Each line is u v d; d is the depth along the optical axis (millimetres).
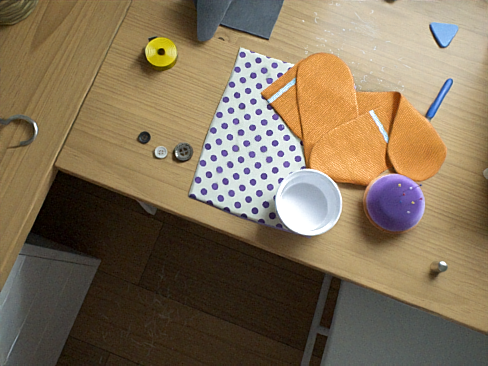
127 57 744
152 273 1411
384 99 737
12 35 746
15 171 703
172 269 1415
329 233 697
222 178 708
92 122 721
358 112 728
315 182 694
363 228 700
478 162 726
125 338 1372
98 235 1430
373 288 683
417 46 762
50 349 1207
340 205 659
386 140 722
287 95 734
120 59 743
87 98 729
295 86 737
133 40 751
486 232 704
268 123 728
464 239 701
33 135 709
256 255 1431
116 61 743
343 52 757
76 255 1120
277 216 698
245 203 701
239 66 745
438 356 949
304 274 1423
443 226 704
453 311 679
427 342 954
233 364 1366
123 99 730
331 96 731
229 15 760
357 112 727
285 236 694
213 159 713
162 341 1373
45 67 737
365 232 699
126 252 1422
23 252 822
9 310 861
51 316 1114
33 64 738
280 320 1394
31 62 738
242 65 745
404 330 958
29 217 696
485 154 729
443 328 961
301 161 717
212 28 736
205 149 716
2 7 696
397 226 669
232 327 1386
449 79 743
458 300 683
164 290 1402
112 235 1431
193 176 709
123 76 738
